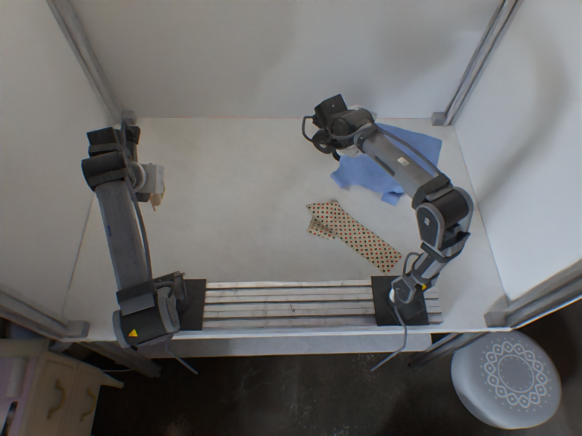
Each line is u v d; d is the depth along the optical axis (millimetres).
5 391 1004
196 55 1174
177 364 1759
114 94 1291
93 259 1118
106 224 646
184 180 1263
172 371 1744
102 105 1282
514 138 1063
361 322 1018
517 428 1686
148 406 1672
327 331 1043
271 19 1081
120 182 669
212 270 1115
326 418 1676
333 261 1144
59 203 1030
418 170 734
